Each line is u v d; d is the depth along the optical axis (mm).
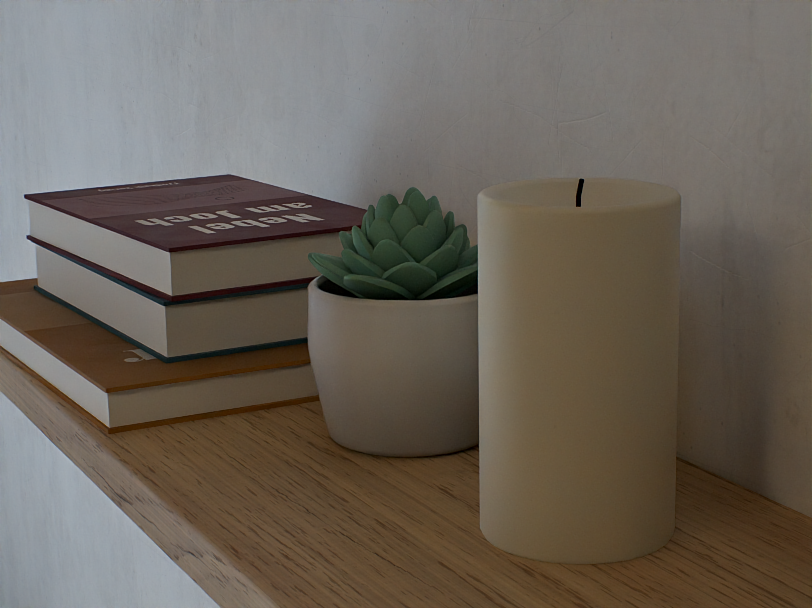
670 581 549
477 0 785
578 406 553
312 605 535
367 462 677
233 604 575
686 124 650
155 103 1227
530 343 554
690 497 629
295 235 776
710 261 646
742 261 628
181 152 1187
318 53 956
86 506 1534
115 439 713
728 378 644
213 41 1105
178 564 626
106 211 844
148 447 701
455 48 810
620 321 548
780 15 593
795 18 586
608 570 560
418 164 859
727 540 585
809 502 609
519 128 764
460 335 665
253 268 771
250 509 624
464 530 599
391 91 877
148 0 1215
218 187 915
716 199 638
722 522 602
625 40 681
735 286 634
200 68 1133
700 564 563
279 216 820
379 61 886
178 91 1179
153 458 686
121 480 683
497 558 572
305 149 988
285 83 1004
